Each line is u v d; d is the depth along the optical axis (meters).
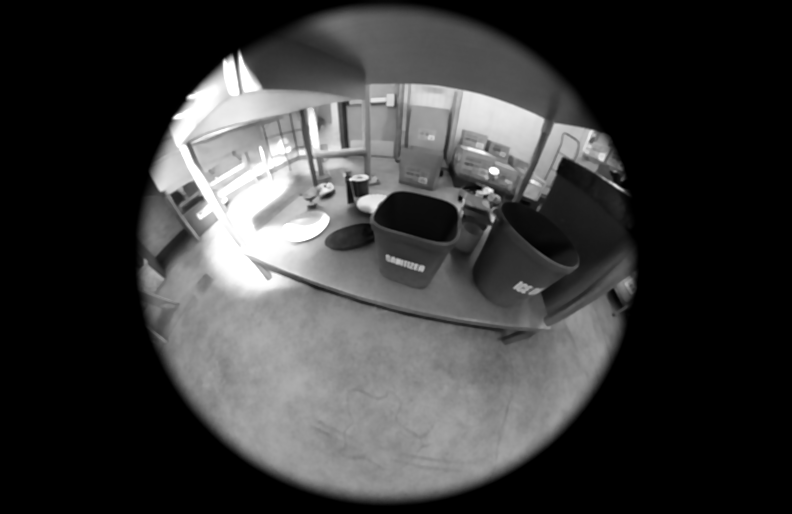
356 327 0.607
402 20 0.084
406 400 0.413
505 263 0.324
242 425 0.242
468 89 0.393
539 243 0.389
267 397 0.356
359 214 0.726
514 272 0.306
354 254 0.550
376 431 0.331
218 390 0.301
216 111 0.106
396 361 0.516
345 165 2.137
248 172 1.721
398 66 0.281
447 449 0.269
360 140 2.309
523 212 0.398
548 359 0.433
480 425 0.314
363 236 0.610
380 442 0.302
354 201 0.795
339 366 0.491
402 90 1.504
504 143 1.619
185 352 0.342
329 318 0.626
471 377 0.454
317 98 0.298
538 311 0.383
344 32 0.110
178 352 0.321
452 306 0.419
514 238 0.277
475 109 1.437
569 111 0.171
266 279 0.716
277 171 2.220
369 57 0.222
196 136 0.176
